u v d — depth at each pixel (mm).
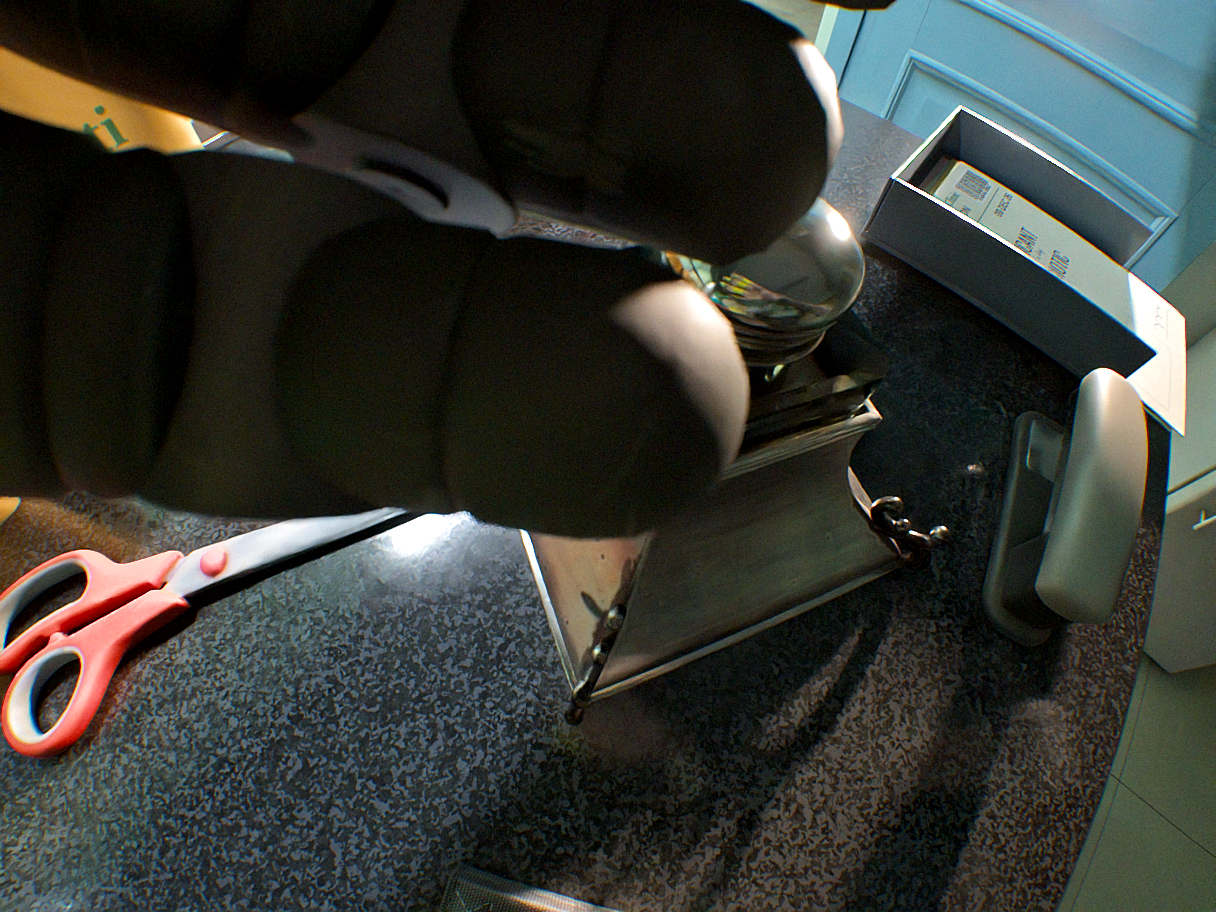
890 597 185
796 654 173
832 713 164
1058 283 215
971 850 144
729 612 162
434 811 143
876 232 265
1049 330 234
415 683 160
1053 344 237
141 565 158
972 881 139
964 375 241
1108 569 146
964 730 163
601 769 152
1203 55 593
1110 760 157
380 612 169
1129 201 836
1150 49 630
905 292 266
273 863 130
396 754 149
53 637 143
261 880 127
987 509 206
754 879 140
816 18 3041
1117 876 854
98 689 140
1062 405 239
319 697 155
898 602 184
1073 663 176
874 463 212
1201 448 797
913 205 240
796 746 159
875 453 214
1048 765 157
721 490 131
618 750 155
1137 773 968
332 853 134
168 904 118
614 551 152
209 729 146
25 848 117
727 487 131
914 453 216
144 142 147
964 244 236
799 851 144
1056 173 285
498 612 173
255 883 126
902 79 997
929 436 221
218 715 148
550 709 160
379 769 147
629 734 158
